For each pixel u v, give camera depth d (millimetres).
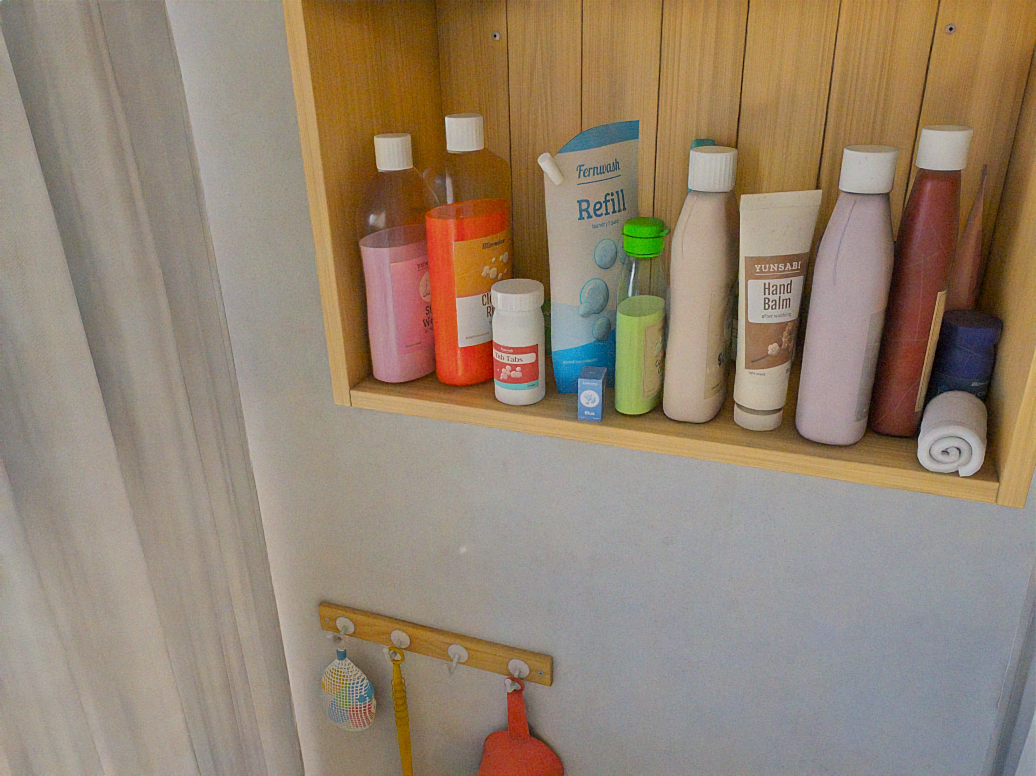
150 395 1055
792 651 1096
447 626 1299
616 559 1135
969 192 802
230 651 1251
